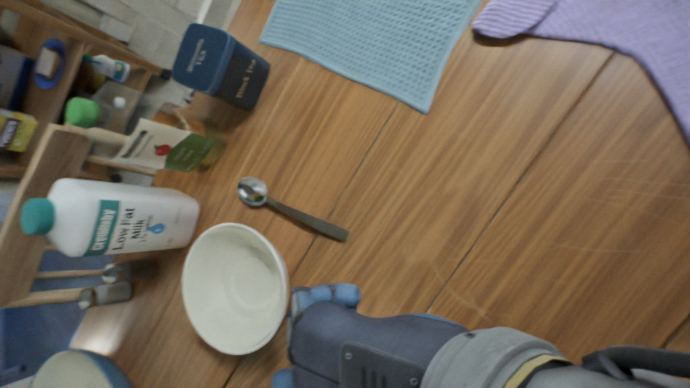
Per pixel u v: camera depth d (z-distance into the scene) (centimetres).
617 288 35.1
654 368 10.0
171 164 53.6
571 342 36.4
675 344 33.1
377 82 48.2
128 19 189.5
